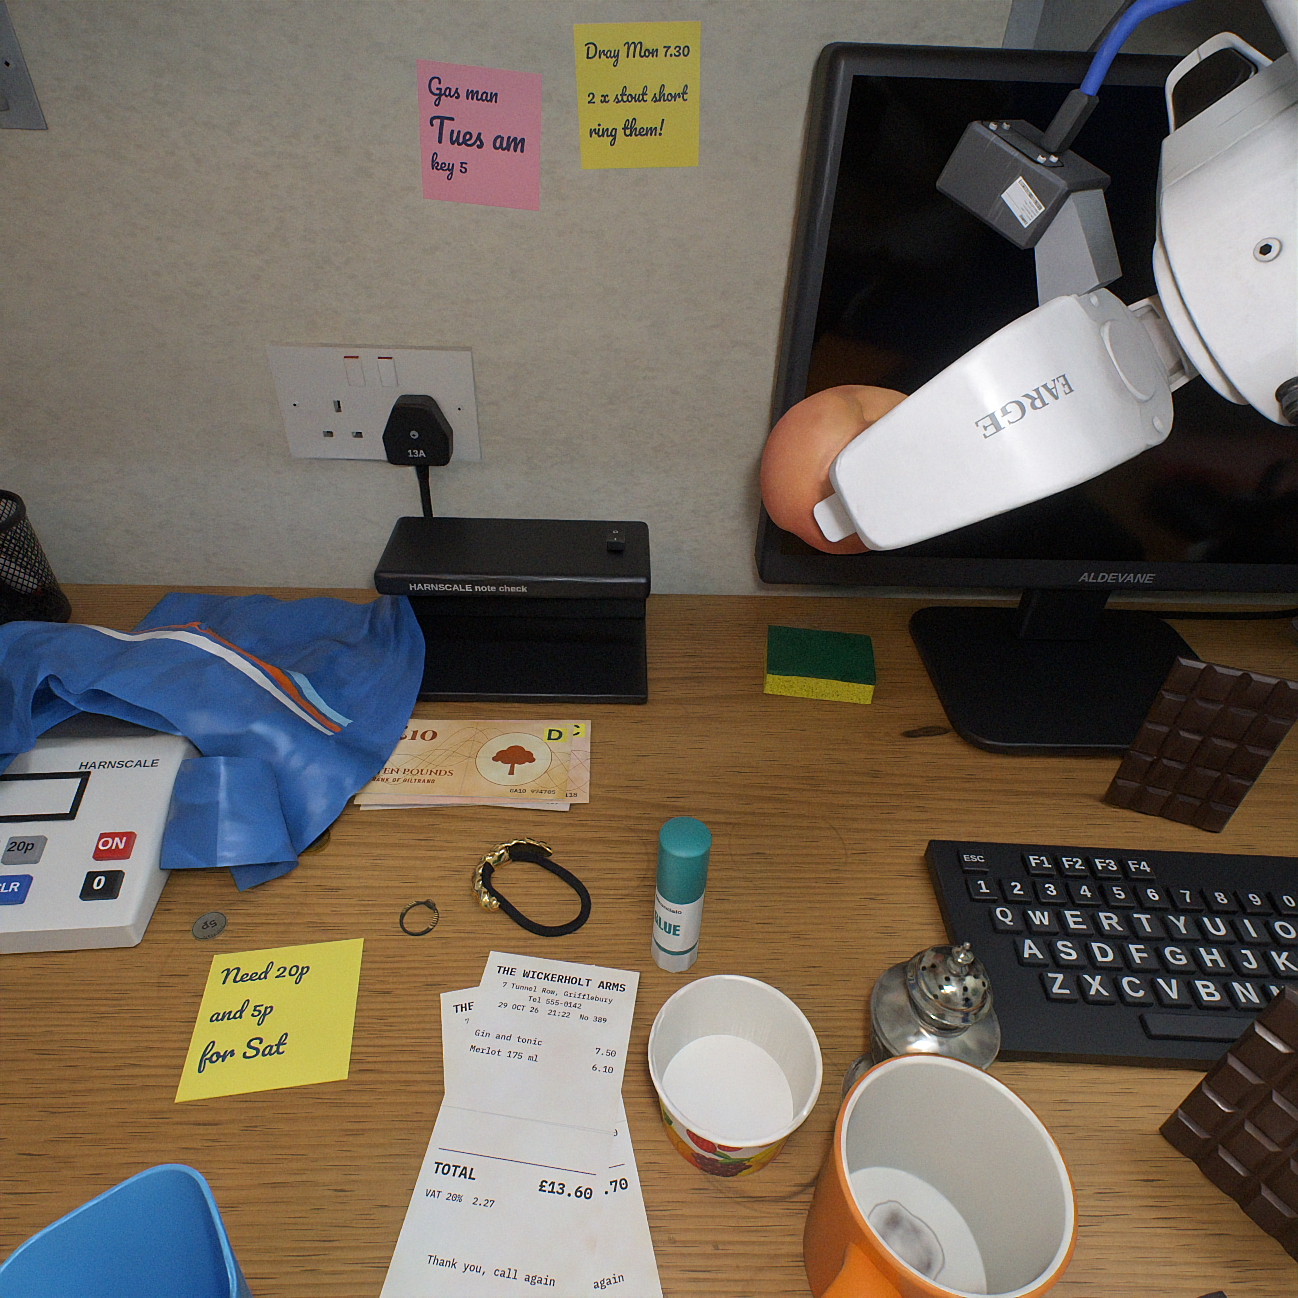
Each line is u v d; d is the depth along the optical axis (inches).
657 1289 13.26
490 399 25.40
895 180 17.35
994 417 9.77
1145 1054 16.14
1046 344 9.92
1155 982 17.13
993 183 11.40
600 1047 16.22
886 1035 13.52
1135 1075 16.29
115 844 17.98
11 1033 16.22
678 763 22.57
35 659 19.01
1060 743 22.89
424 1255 13.45
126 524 27.70
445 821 20.73
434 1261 13.39
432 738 22.58
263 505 27.38
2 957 17.46
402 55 20.26
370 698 23.75
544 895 19.11
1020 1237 12.33
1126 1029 16.51
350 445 25.82
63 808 18.60
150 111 20.85
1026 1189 12.24
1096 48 20.44
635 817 21.03
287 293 23.47
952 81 16.34
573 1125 15.08
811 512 14.81
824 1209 12.11
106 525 27.71
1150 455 21.14
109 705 19.31
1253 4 19.98
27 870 17.73
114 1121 15.03
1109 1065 16.43
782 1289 13.38
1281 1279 13.71
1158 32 20.27
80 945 17.41
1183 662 19.05
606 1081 15.71
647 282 23.47
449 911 18.70
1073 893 18.70
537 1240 13.66
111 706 19.27
